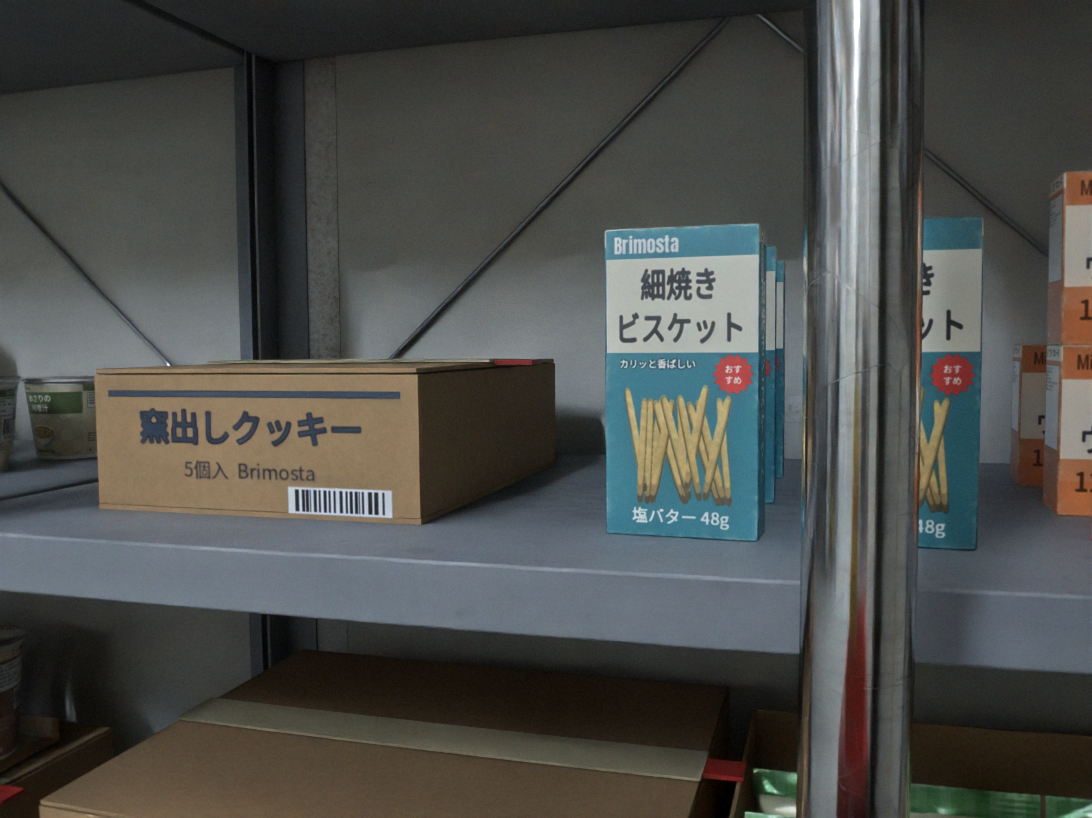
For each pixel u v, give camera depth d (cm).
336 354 94.6
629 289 49.6
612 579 42.6
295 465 55.8
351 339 94.1
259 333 92.8
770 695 85.3
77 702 106.5
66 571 50.9
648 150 84.9
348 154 92.9
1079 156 75.5
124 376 58.7
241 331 97.0
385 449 54.2
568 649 90.1
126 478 59.2
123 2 75.8
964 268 44.9
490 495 64.1
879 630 28.0
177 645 102.2
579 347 87.9
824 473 28.4
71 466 81.1
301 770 64.6
